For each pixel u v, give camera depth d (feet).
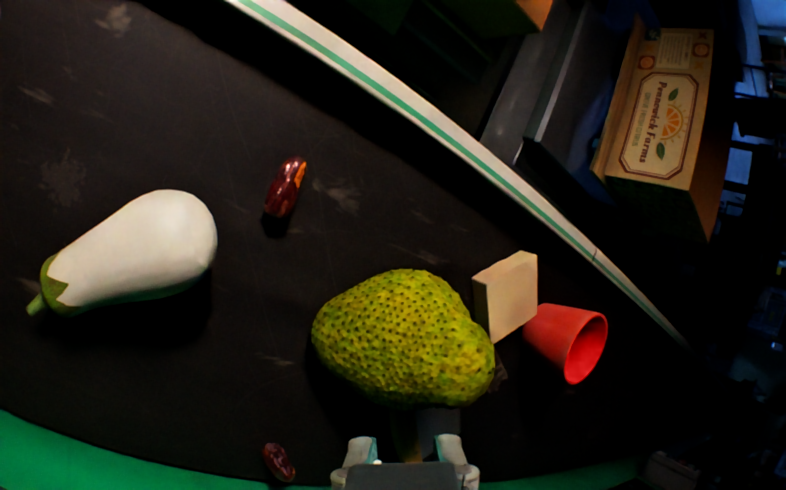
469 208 1.622
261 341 1.273
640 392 3.414
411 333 1.116
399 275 1.248
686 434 6.525
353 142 1.304
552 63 2.956
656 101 2.503
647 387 3.516
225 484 1.276
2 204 0.748
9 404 0.800
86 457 0.942
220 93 1.050
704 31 2.283
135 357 1.050
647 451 4.673
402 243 1.487
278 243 1.242
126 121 0.923
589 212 3.319
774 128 8.515
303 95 1.182
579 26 2.818
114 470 0.982
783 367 22.290
